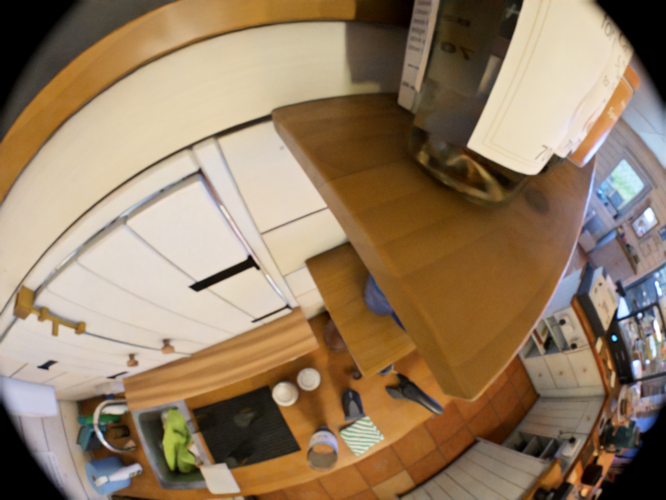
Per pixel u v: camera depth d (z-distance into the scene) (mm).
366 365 292
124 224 130
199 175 155
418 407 624
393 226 78
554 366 951
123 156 96
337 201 90
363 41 113
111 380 403
